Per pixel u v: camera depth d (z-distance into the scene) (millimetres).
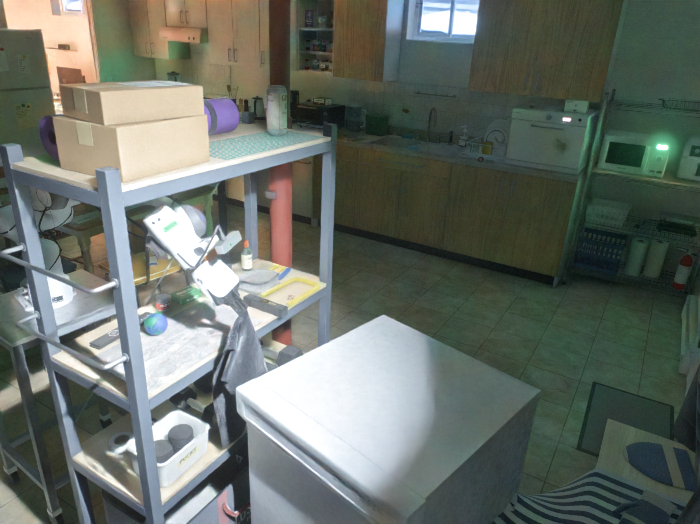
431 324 3660
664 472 1838
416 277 4363
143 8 5956
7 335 1763
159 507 1507
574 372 3205
